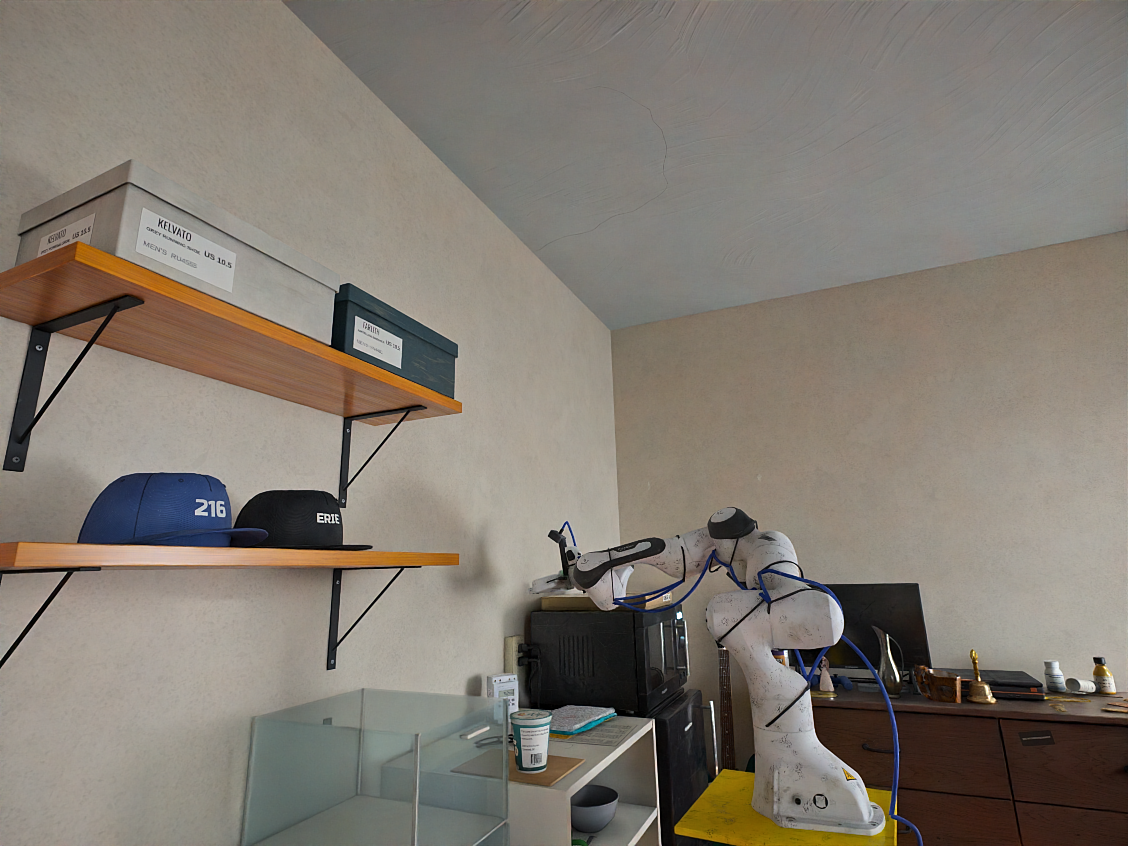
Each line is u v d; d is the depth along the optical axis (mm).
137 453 959
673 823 1652
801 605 1124
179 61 1111
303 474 1255
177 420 1025
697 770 1936
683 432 2990
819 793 1034
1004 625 2295
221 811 1012
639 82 1615
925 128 1811
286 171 1314
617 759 1667
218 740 1022
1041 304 2469
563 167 1948
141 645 930
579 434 2689
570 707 1721
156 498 777
